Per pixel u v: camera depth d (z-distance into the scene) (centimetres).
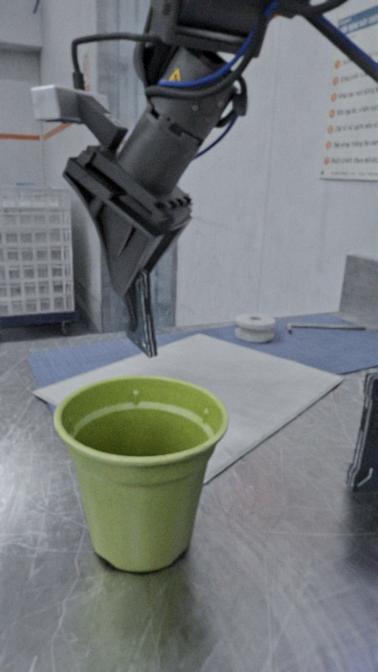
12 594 23.0
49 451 35.5
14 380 47.5
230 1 29.9
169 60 37.5
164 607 22.8
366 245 83.1
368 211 81.8
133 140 37.5
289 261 105.3
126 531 23.2
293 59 96.2
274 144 105.9
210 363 53.2
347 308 76.8
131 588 23.8
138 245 40.4
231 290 132.3
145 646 20.7
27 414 40.9
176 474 21.7
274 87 103.4
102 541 24.4
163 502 22.6
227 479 33.1
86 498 23.9
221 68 32.4
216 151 132.2
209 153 136.3
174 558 25.3
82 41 39.1
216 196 135.0
